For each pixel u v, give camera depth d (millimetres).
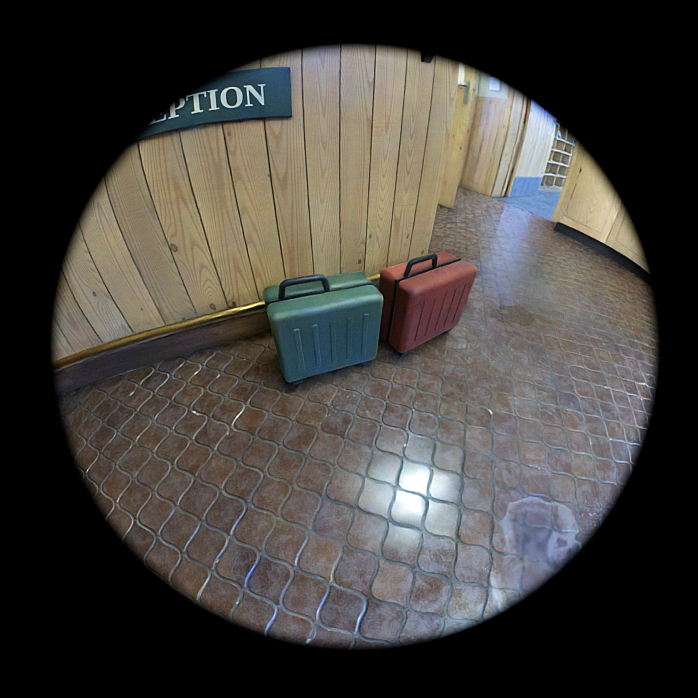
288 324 666
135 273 705
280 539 546
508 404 828
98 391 804
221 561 502
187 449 687
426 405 821
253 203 745
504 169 2796
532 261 1655
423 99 741
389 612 449
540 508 593
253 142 642
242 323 981
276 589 473
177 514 563
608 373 933
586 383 896
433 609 450
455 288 861
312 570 505
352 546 542
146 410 767
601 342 1072
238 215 747
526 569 492
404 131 791
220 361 930
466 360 970
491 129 2632
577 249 1912
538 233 2105
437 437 743
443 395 851
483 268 1529
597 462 671
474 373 922
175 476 630
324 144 722
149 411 765
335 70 597
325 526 571
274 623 423
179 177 614
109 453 652
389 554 532
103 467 619
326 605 457
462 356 983
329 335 743
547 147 2868
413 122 782
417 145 840
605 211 1719
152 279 740
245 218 762
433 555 529
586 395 854
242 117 579
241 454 688
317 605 457
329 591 478
